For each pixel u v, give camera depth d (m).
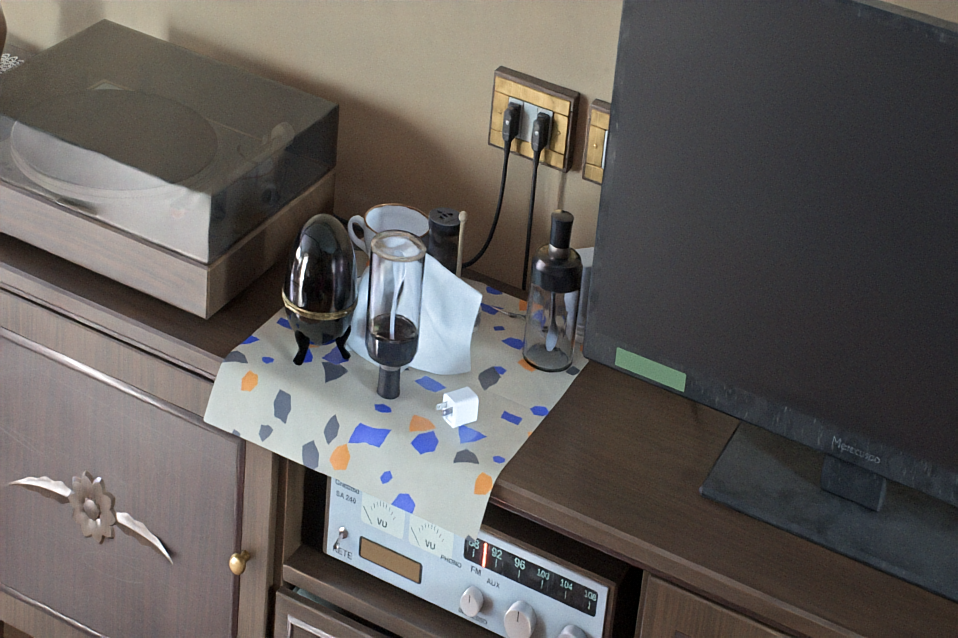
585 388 2.351
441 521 2.157
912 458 2.115
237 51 2.729
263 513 2.350
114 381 2.397
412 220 2.556
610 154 2.178
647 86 2.131
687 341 2.203
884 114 2.012
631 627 2.319
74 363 2.420
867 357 2.104
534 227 2.585
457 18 2.544
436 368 2.335
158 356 2.363
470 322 2.390
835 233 2.078
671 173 2.149
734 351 2.179
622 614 2.258
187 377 2.342
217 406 2.275
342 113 2.676
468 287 2.377
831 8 2.005
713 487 2.178
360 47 2.629
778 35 2.041
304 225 2.275
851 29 2.001
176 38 2.772
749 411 2.193
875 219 2.052
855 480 2.176
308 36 2.664
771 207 2.104
